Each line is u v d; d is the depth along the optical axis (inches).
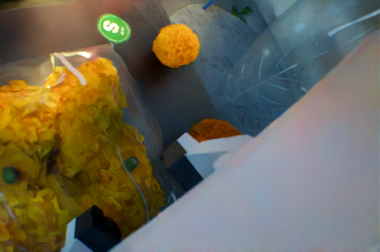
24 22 7.10
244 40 20.16
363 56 2.26
